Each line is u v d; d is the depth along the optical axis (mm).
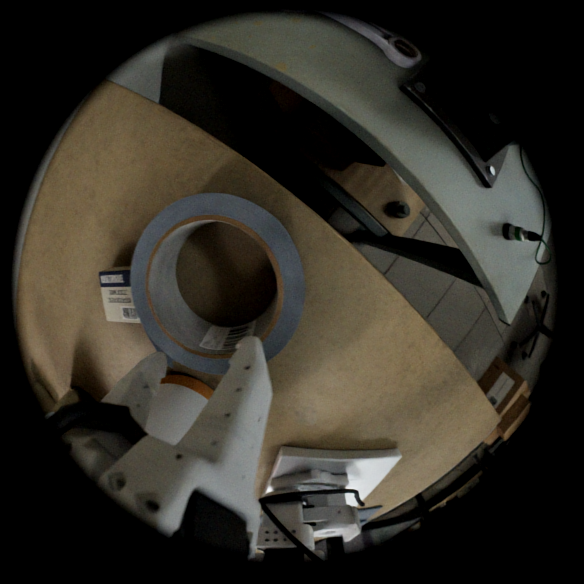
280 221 178
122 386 77
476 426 245
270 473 245
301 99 491
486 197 207
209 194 130
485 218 213
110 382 213
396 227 689
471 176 202
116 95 141
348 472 225
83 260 181
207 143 162
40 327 199
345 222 995
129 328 197
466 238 220
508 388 940
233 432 55
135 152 160
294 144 631
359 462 220
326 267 186
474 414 237
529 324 1150
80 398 203
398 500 289
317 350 202
